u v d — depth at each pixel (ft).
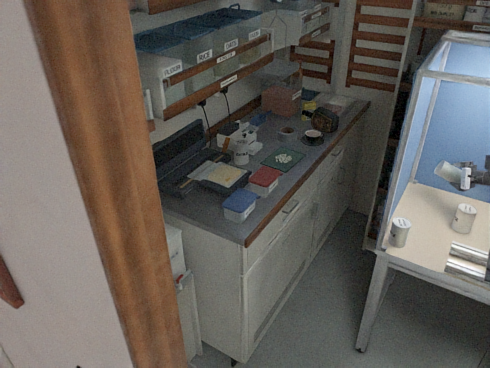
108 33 1.149
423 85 4.766
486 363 6.533
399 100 7.100
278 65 7.238
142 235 1.380
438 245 5.468
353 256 8.623
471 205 5.627
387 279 7.111
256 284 5.652
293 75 7.932
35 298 1.934
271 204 5.376
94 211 1.156
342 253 8.704
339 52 8.033
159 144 5.517
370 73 8.060
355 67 8.141
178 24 5.208
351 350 6.761
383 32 7.549
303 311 7.441
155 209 1.577
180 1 4.152
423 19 5.984
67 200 1.217
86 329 1.739
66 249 1.414
